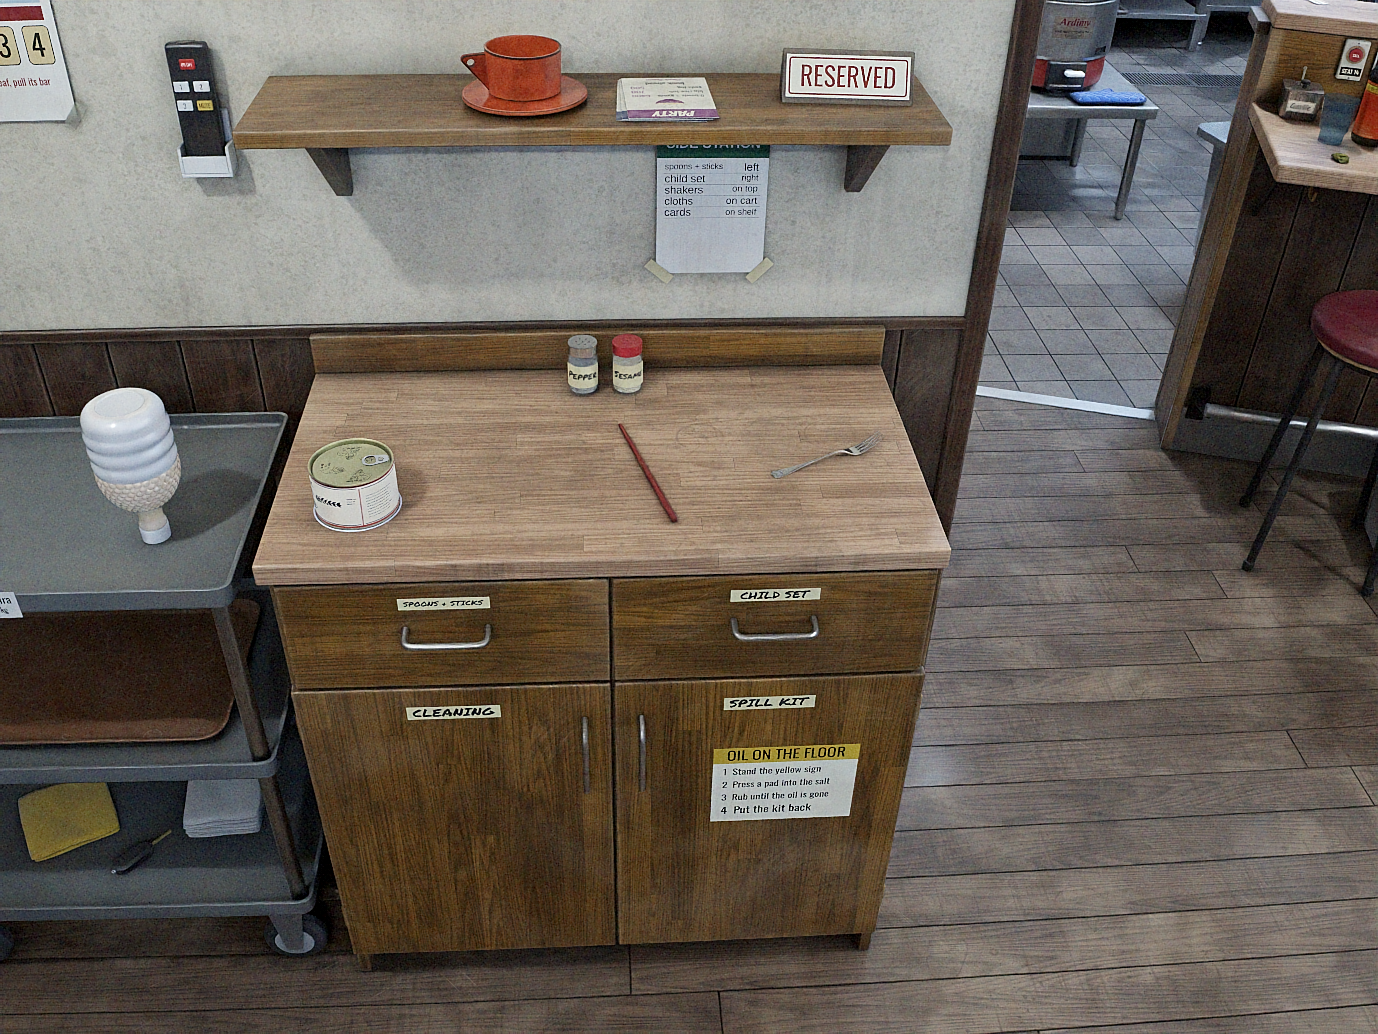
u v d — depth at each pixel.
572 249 1.730
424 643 1.534
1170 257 4.202
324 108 1.455
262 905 1.836
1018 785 2.312
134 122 1.581
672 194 1.687
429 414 1.714
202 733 1.718
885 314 1.824
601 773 1.696
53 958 1.974
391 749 1.641
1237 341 3.032
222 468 1.710
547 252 1.730
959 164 1.693
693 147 1.649
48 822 1.952
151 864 1.908
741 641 1.567
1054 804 2.276
